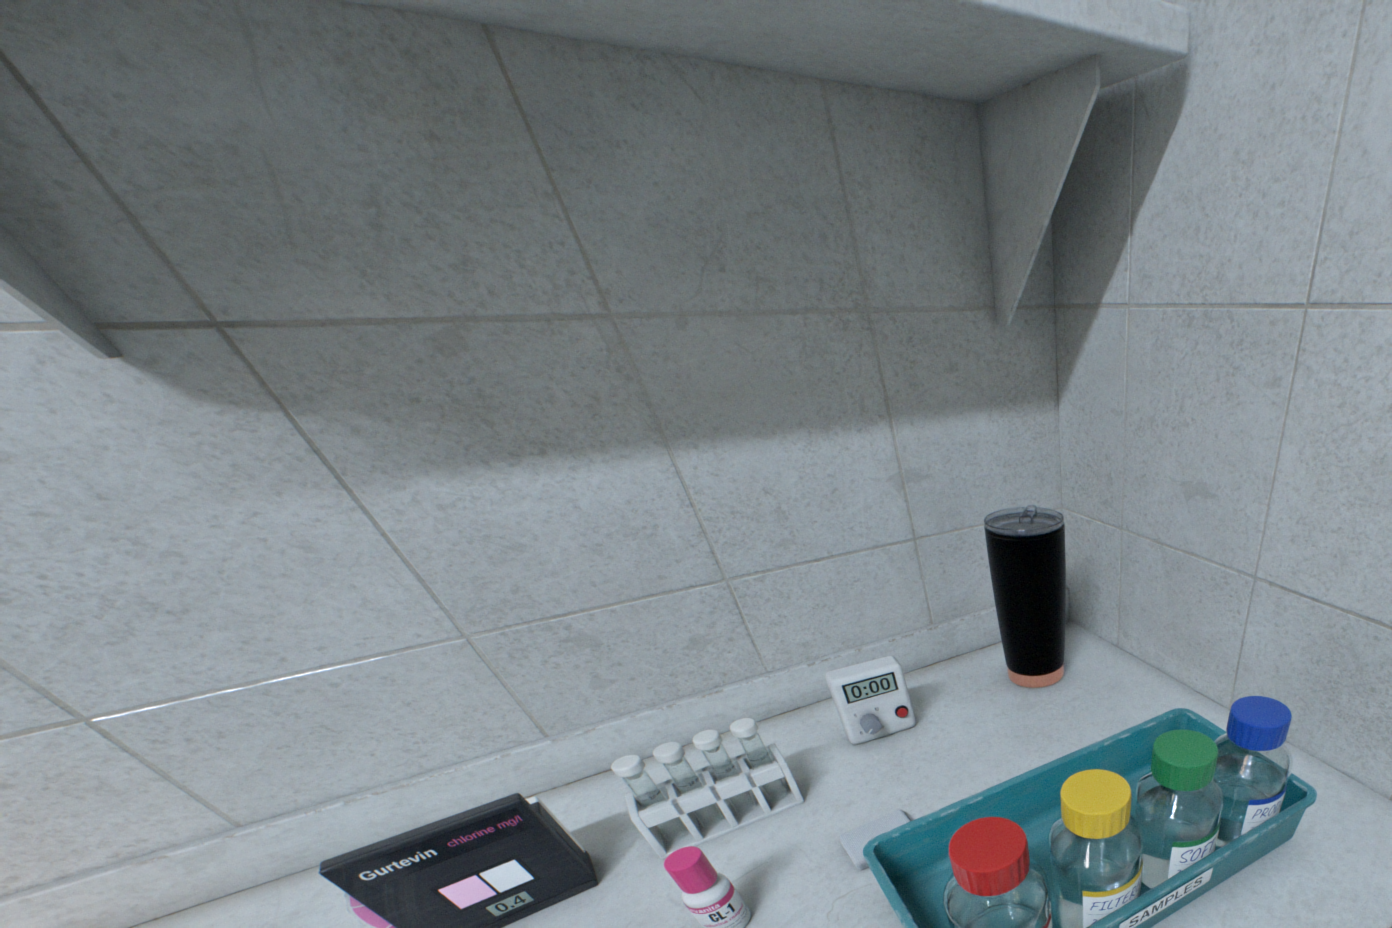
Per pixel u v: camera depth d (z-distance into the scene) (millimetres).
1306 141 386
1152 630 722
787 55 394
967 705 681
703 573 561
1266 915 446
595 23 346
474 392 418
